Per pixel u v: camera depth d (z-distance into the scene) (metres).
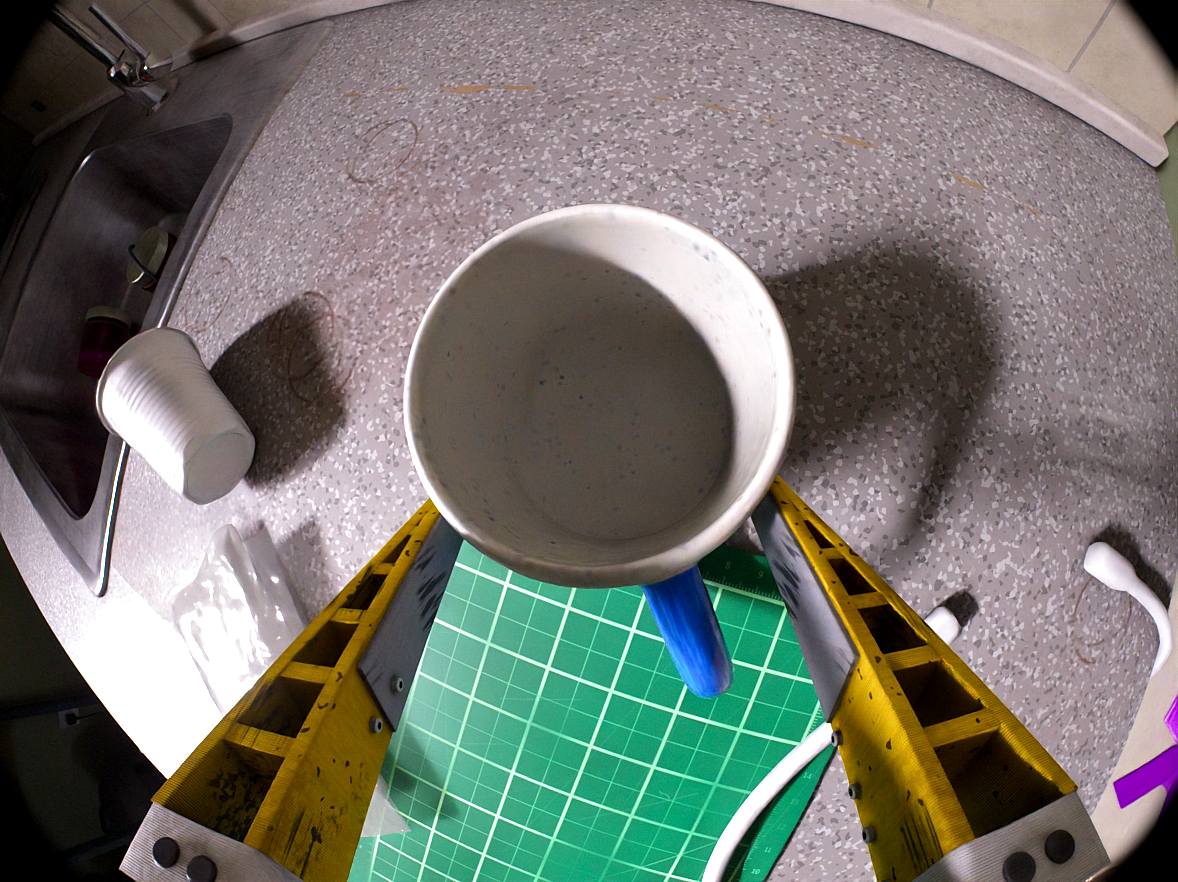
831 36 0.202
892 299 0.176
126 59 0.254
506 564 0.100
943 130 0.183
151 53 0.254
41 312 0.392
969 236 0.173
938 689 0.057
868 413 0.172
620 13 0.227
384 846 0.172
